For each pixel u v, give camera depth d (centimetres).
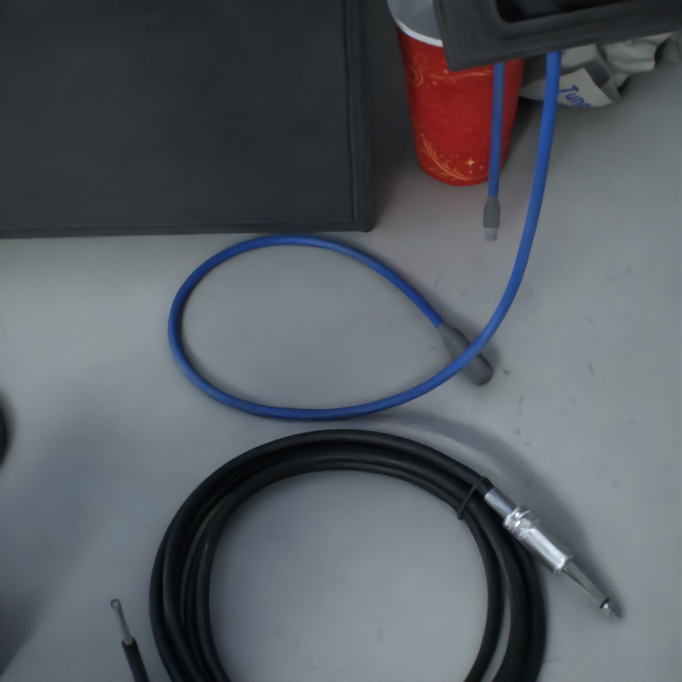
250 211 72.8
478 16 44.8
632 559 60.8
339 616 59.6
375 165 77.2
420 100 71.7
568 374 67.5
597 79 79.7
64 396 67.8
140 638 59.3
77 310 71.2
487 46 44.8
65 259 73.6
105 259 73.4
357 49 64.0
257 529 62.6
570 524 62.1
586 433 65.2
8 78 65.9
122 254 73.6
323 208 72.6
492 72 68.7
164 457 65.3
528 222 57.4
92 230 74.0
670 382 66.9
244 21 63.3
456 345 67.4
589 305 70.2
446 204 75.0
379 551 61.6
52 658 58.8
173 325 69.7
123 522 63.1
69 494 64.1
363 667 58.1
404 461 63.1
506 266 72.1
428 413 66.3
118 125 68.2
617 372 67.4
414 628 59.1
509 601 58.7
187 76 65.8
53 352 69.5
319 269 72.4
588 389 66.8
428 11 72.9
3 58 64.9
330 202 72.2
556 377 67.4
